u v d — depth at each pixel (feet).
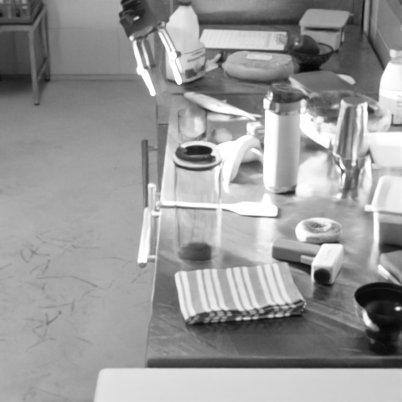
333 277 6.352
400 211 6.680
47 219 13.553
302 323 5.965
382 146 7.690
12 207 13.895
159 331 5.891
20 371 10.357
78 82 18.771
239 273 6.403
